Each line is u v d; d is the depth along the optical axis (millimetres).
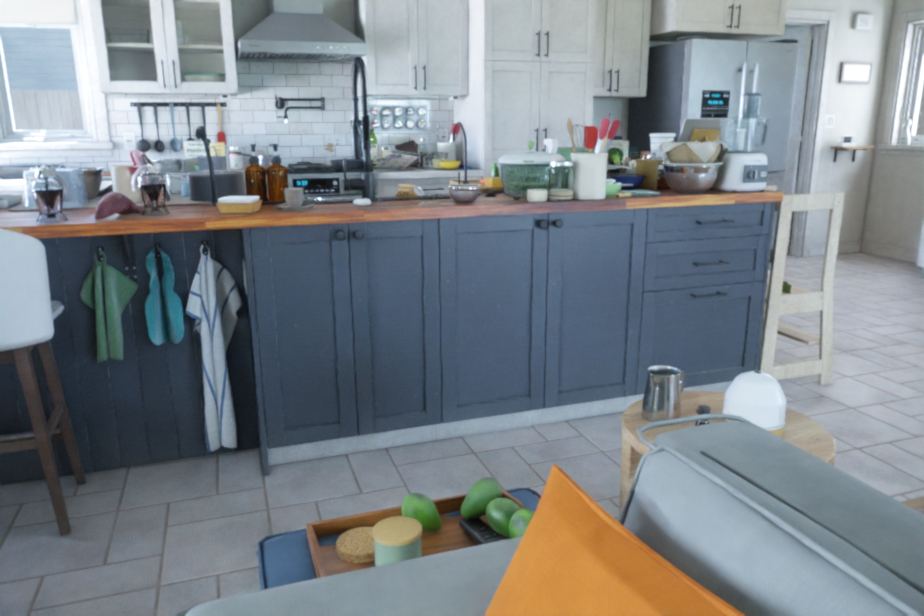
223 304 2493
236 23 4480
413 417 2594
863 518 786
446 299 2524
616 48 5003
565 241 2633
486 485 1400
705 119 3027
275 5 4284
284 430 2447
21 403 2364
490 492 1394
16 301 1895
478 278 2554
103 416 2460
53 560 1984
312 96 4727
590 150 2682
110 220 2129
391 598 902
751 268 2950
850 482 869
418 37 4537
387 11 4444
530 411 2841
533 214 2555
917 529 762
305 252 2328
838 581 586
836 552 623
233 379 2578
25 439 2028
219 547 2041
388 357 2513
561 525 769
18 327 1914
